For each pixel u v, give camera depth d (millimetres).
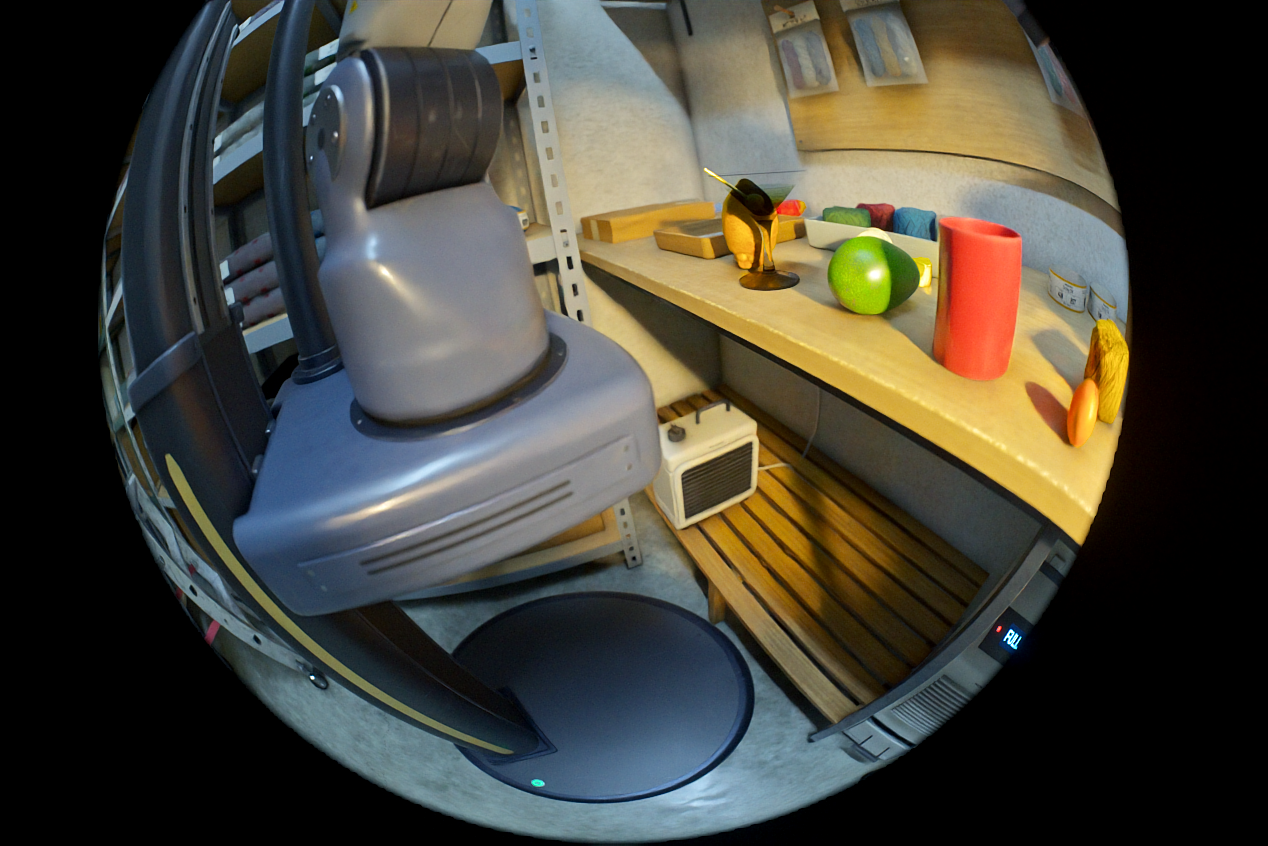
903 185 585
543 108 659
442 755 332
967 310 184
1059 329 174
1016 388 155
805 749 287
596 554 962
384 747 262
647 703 426
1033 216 300
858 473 873
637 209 1022
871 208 554
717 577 722
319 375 301
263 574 108
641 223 912
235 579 104
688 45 1064
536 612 660
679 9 1016
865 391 242
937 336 222
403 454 181
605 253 803
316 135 169
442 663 302
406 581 162
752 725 438
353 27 138
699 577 944
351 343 191
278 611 125
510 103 1023
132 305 60
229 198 665
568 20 1002
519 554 945
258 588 117
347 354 198
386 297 180
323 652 143
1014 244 144
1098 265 132
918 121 477
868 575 584
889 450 757
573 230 737
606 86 1105
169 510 438
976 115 341
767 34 751
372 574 149
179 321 108
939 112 421
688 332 1409
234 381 174
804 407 1067
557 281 1216
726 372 1469
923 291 347
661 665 508
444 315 194
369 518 150
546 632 608
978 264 168
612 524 1036
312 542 131
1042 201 266
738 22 819
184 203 106
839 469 927
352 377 204
